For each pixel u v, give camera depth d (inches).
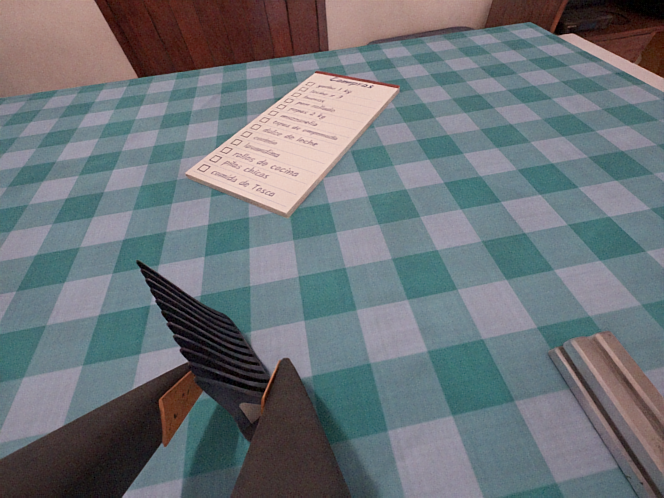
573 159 8.88
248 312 6.47
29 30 43.91
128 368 5.88
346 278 6.84
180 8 45.61
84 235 8.20
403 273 6.83
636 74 11.99
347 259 7.16
